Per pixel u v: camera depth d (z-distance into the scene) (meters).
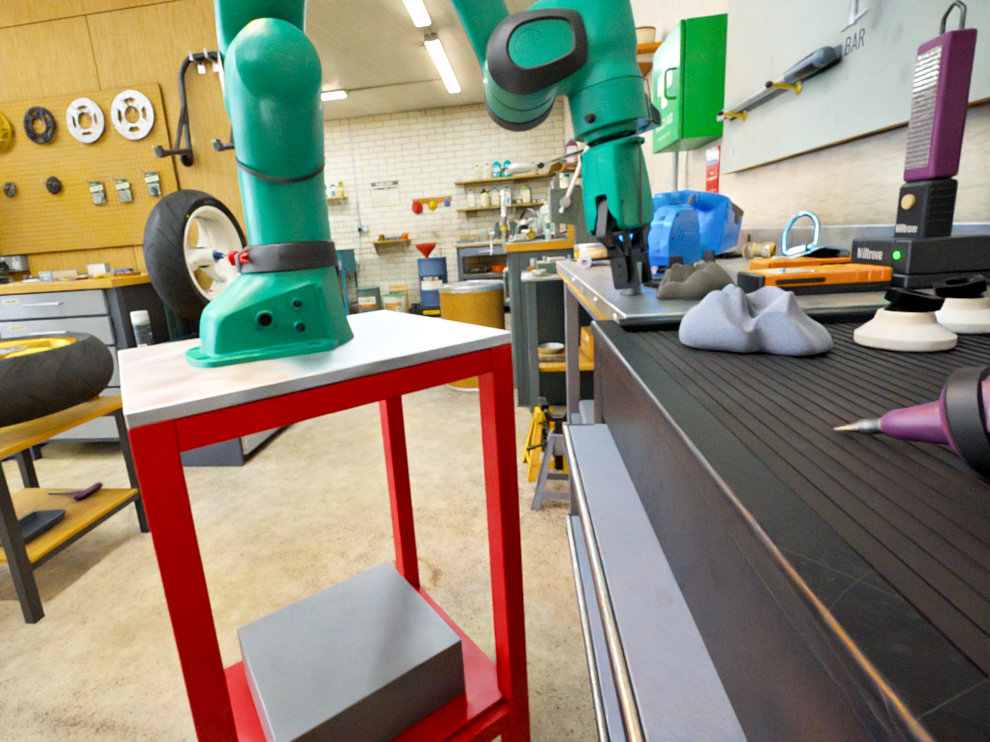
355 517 1.787
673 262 0.658
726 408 0.229
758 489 0.144
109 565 1.610
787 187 1.075
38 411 1.356
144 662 1.210
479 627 1.243
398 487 1.035
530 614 1.273
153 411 0.459
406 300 6.658
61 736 1.035
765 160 1.096
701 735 0.152
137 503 1.759
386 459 1.041
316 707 0.700
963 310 0.329
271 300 0.632
